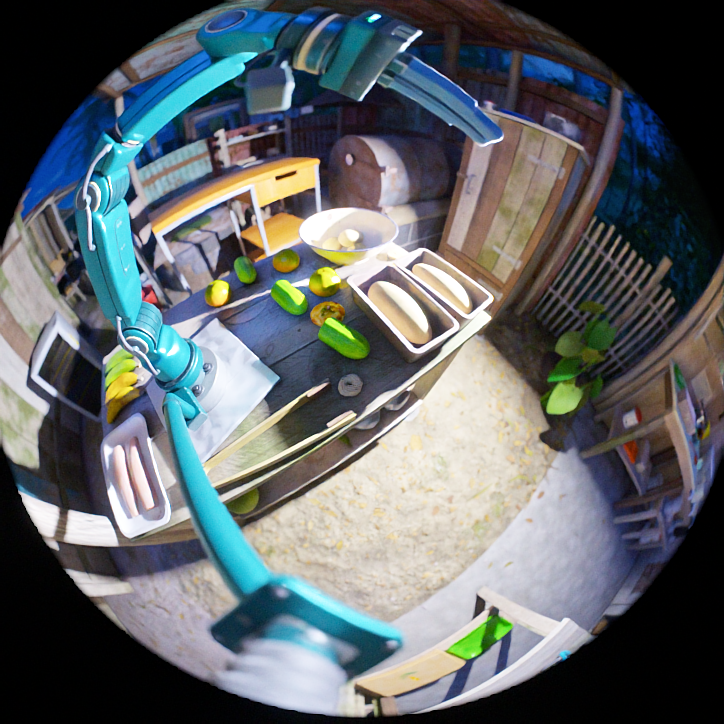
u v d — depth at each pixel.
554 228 0.942
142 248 2.490
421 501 0.982
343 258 0.576
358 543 0.852
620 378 0.971
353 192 1.278
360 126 1.827
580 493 0.872
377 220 0.680
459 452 1.128
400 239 1.412
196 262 1.586
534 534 0.786
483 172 0.869
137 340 0.217
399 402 0.923
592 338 0.974
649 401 0.693
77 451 0.683
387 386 0.446
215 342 0.475
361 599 0.651
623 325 0.957
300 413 0.409
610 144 0.333
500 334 1.608
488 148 0.747
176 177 1.420
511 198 0.842
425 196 1.320
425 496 0.997
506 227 0.969
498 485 1.004
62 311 0.912
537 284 1.434
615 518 0.624
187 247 1.465
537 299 1.562
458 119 0.108
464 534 0.859
